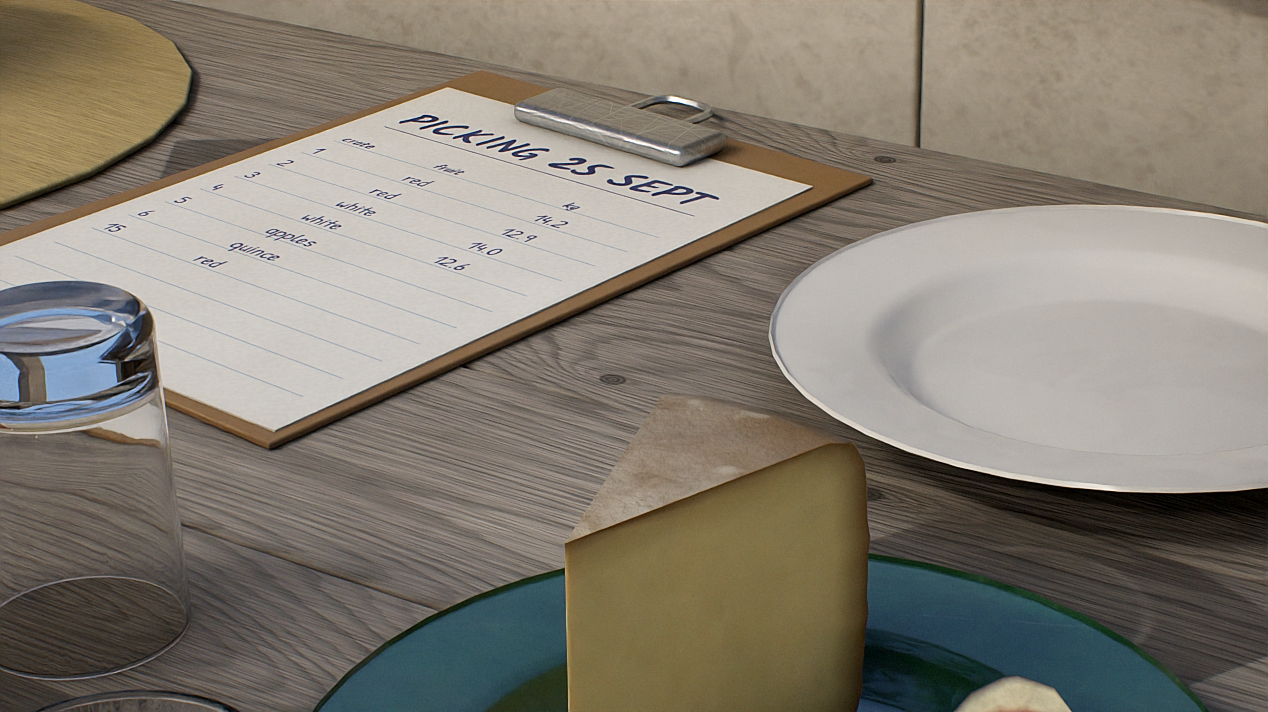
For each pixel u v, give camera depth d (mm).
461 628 742
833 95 1215
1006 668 723
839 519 683
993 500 856
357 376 942
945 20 1169
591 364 958
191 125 1206
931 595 756
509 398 932
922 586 760
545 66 1303
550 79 1255
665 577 650
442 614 747
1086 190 1110
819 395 877
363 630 786
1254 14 1088
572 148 1155
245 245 1057
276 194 1109
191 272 1032
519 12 1301
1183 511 847
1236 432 883
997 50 1160
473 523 847
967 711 673
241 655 774
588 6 1276
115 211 1094
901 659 737
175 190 1115
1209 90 1110
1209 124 1116
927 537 834
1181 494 858
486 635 740
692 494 647
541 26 1296
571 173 1126
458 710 709
